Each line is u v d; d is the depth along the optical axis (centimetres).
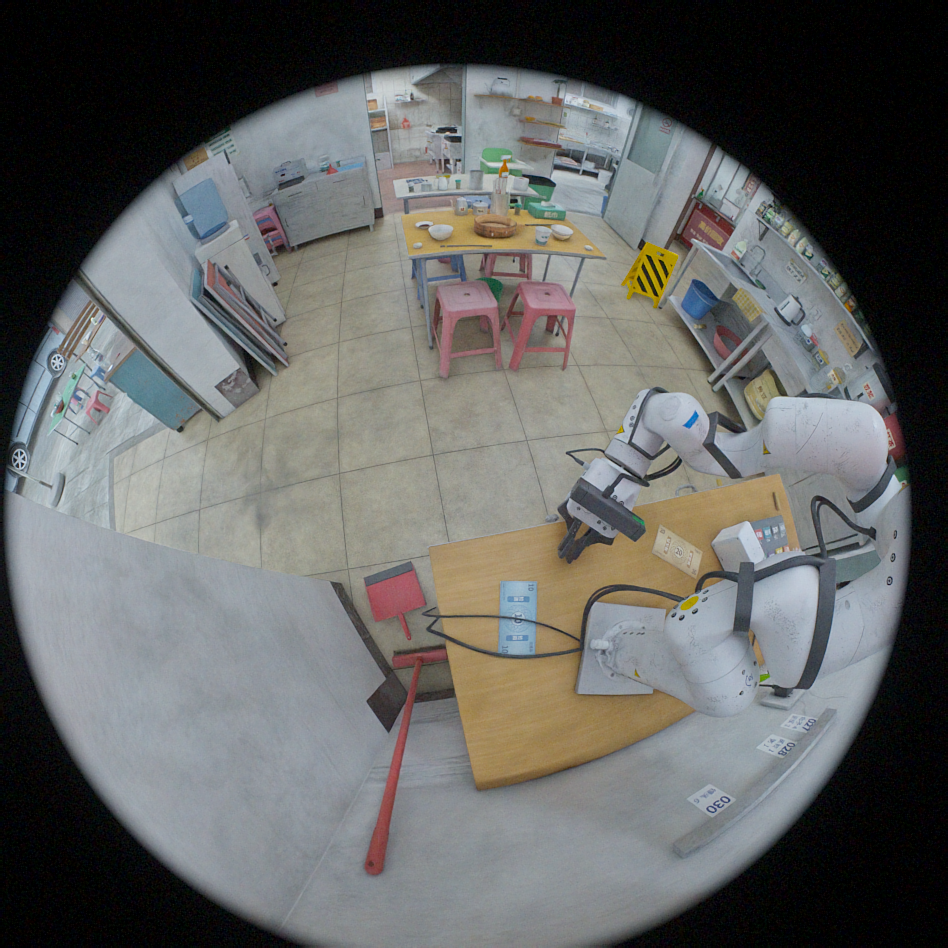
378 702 93.8
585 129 236.4
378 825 33.5
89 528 23.2
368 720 78.5
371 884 21.2
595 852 22.6
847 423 12.1
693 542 58.8
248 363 166.6
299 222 186.8
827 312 68.0
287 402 166.5
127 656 22.2
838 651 11.5
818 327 82.4
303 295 195.9
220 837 16.0
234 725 34.3
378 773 57.6
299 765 40.9
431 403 164.9
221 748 28.4
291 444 158.9
